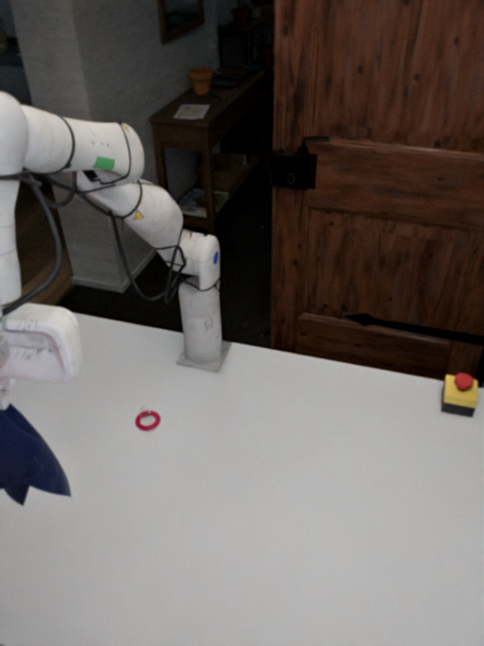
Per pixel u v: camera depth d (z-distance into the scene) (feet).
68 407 4.192
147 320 9.530
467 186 6.286
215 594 3.060
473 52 5.483
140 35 9.146
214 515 3.451
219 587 3.091
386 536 3.311
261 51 16.659
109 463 3.778
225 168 12.638
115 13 8.339
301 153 6.578
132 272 10.466
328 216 7.122
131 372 4.479
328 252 7.414
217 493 3.577
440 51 5.575
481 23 5.310
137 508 3.500
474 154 6.086
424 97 5.887
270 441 3.901
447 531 3.324
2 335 1.804
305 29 5.845
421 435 3.910
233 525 3.394
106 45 8.282
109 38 8.320
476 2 5.219
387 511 3.444
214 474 3.693
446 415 4.049
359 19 5.639
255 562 3.203
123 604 3.024
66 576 3.153
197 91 10.816
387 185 6.586
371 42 5.733
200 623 2.937
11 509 3.505
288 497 3.542
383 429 3.961
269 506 3.493
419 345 7.816
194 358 4.469
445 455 3.768
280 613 2.971
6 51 12.692
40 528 3.397
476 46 5.442
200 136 9.832
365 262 7.323
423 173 6.362
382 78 5.910
